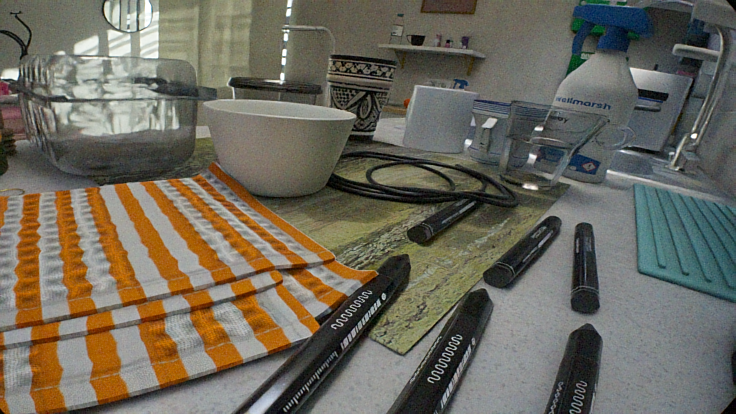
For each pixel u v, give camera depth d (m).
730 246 0.242
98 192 0.194
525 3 1.794
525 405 0.100
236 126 0.201
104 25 3.032
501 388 0.106
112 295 0.114
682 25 1.436
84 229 0.154
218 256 0.146
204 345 0.104
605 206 0.317
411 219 0.230
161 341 0.103
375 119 0.480
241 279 0.136
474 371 0.112
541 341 0.129
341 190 0.271
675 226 0.273
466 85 2.016
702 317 0.152
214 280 0.130
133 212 0.175
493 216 0.253
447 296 0.150
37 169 0.245
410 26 2.190
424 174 0.347
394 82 2.373
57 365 0.087
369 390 0.101
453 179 0.340
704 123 0.501
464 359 0.107
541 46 1.825
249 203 0.213
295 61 2.786
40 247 0.134
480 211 0.260
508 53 1.930
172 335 0.106
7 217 0.153
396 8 2.201
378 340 0.120
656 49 1.538
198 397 0.091
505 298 0.156
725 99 0.685
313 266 0.157
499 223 0.241
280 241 0.169
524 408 0.099
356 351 0.116
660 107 0.729
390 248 0.187
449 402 0.099
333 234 0.196
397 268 0.147
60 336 0.095
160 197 0.196
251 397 0.083
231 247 0.153
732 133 0.562
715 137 0.677
